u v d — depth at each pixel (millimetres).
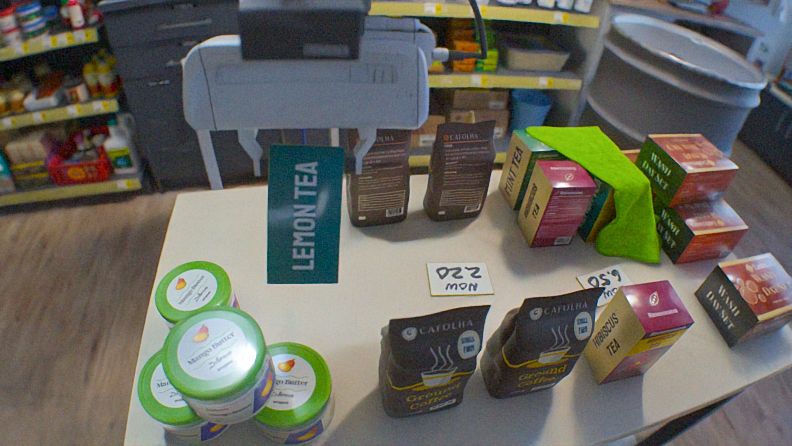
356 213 646
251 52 213
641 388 478
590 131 686
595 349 491
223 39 296
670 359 508
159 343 495
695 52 1290
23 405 1048
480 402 467
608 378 472
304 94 323
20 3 1216
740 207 2004
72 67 1669
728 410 1155
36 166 1561
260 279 583
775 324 508
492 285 596
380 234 660
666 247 655
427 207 676
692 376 487
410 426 444
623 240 648
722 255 653
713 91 1095
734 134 1230
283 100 323
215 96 312
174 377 325
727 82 1054
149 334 503
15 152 1508
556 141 654
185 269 499
